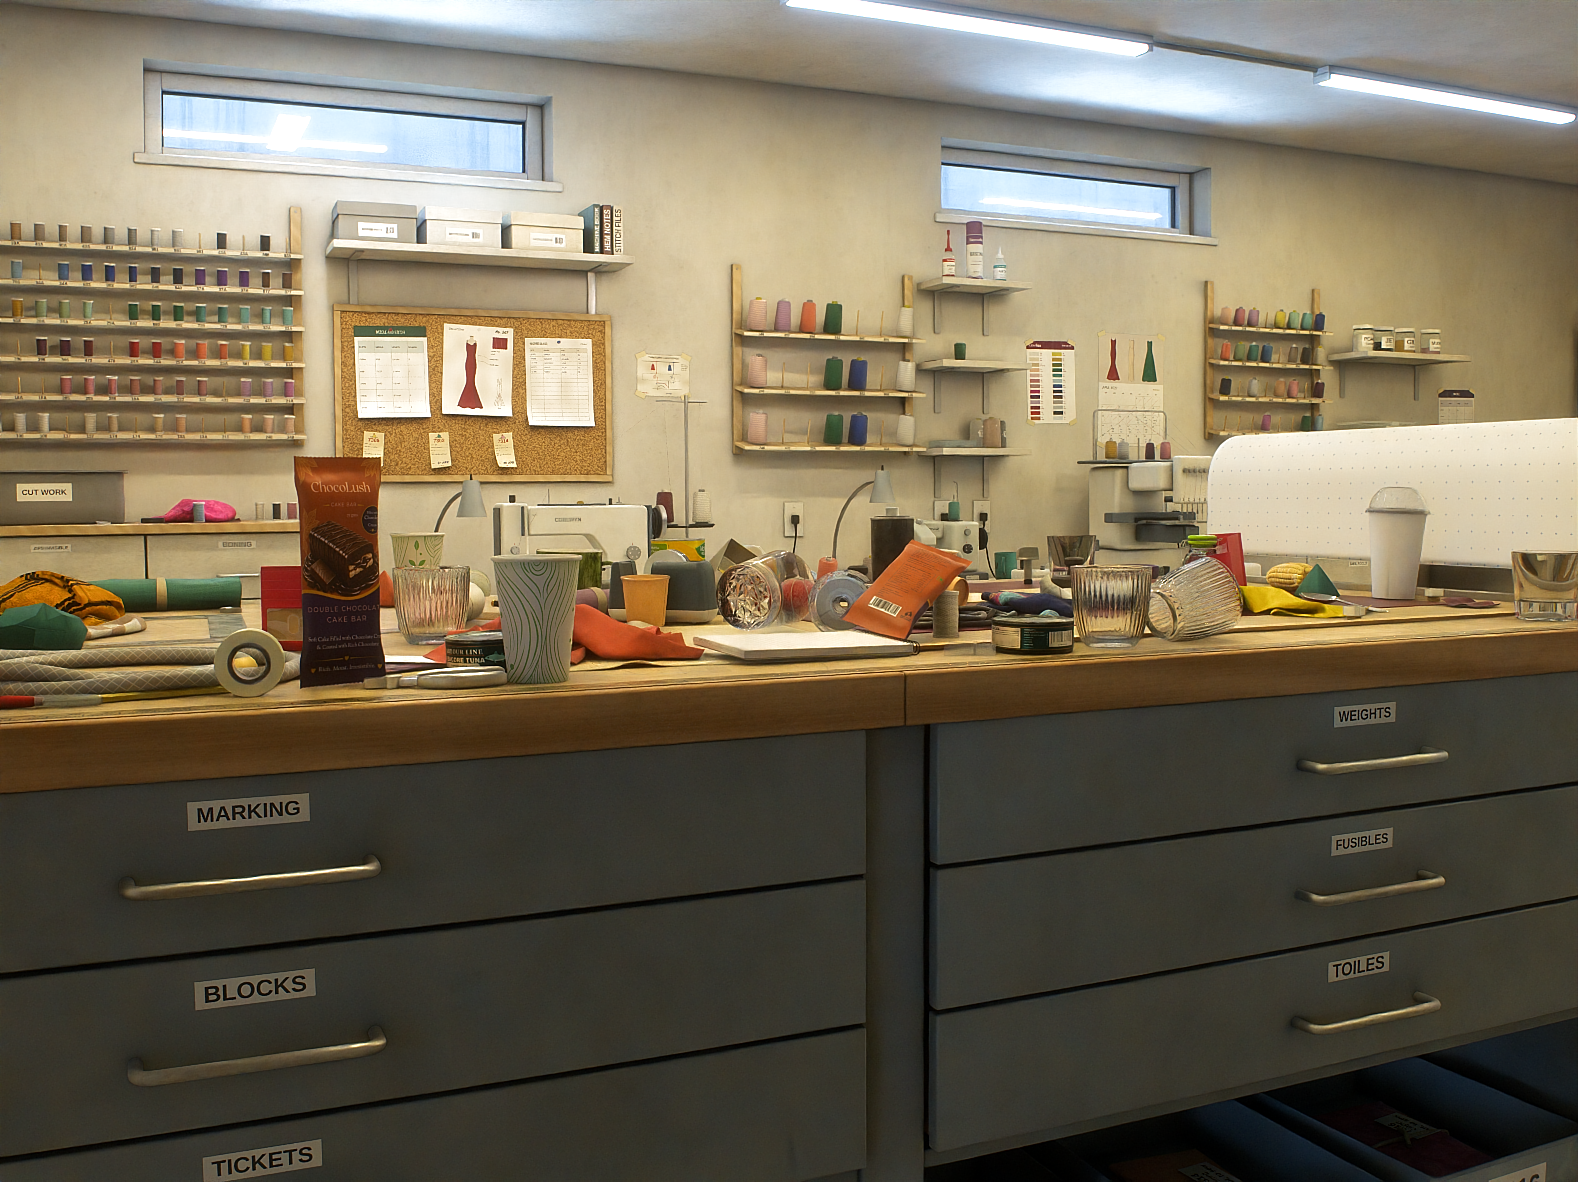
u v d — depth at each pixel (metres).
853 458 5.125
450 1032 1.207
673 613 1.874
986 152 5.426
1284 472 2.628
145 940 1.108
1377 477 2.427
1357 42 4.472
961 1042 1.408
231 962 1.134
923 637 1.685
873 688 1.344
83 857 1.087
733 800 1.300
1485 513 2.230
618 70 4.718
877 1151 1.397
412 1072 1.195
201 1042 1.128
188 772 1.110
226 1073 1.099
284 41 4.301
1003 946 1.422
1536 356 6.478
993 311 5.325
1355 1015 1.616
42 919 1.078
